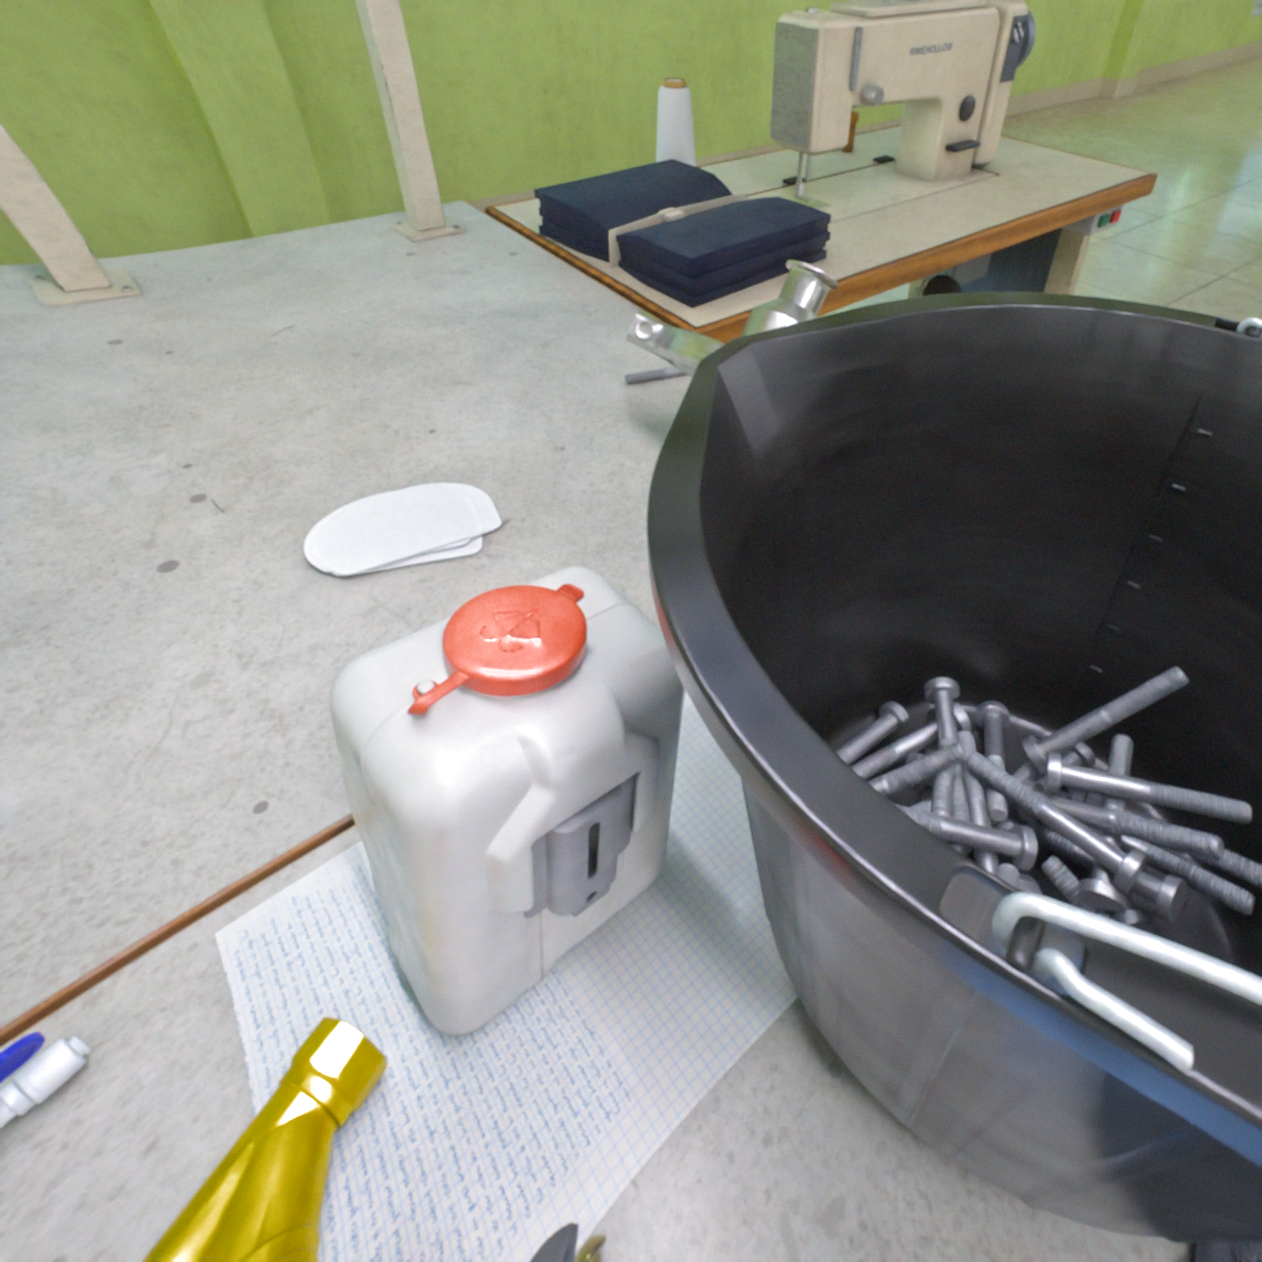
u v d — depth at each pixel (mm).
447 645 298
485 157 3162
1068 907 144
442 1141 338
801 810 166
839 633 440
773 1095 350
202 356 848
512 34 3009
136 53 2417
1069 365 388
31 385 787
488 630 306
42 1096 355
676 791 461
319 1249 322
